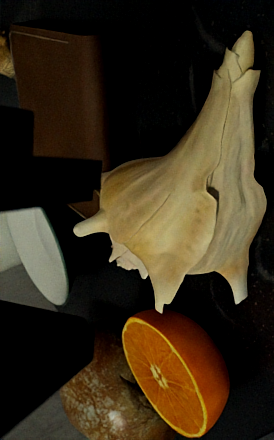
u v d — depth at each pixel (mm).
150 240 159
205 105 156
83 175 68
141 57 199
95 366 277
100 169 74
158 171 163
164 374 220
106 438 271
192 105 183
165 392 228
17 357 62
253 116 159
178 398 217
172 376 213
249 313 200
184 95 185
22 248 390
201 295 227
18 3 279
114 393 270
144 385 248
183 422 223
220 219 158
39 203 60
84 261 338
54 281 368
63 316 80
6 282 653
